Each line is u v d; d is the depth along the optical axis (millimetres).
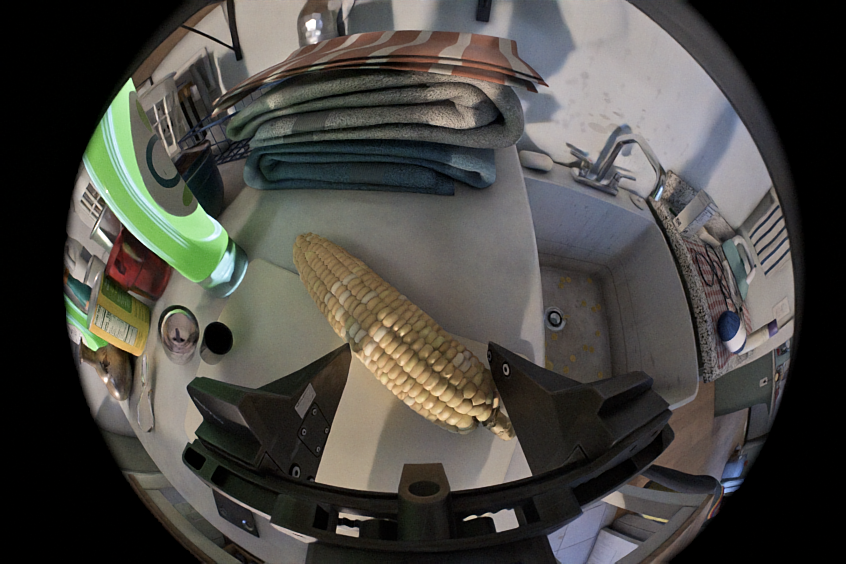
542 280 684
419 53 103
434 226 200
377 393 130
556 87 334
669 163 363
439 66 108
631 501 146
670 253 388
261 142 157
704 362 227
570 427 53
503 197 227
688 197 397
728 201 305
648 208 469
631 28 126
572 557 370
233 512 52
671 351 331
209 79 248
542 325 162
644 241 488
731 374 640
